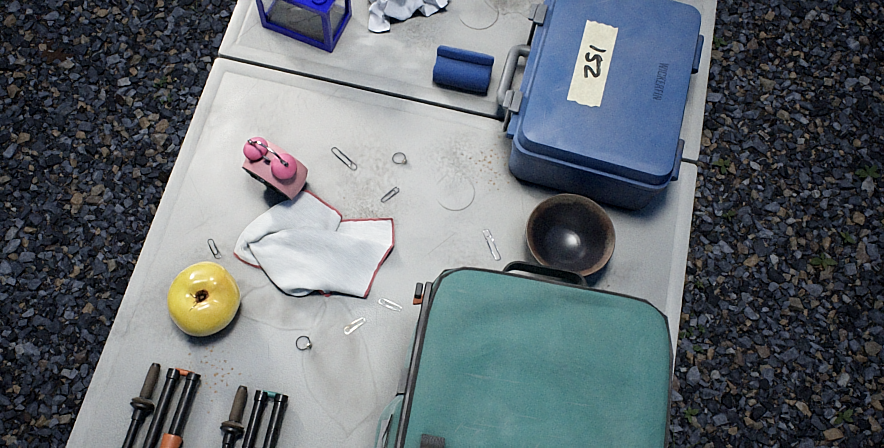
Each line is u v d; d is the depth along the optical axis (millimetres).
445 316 843
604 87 1062
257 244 1078
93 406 1011
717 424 1773
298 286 1054
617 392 821
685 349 1835
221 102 1175
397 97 1202
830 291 1905
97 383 1021
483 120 1182
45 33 2071
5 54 2044
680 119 1052
